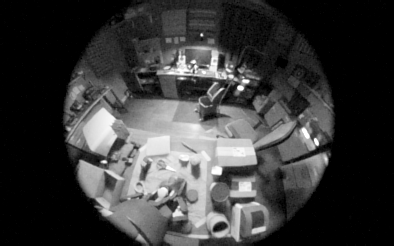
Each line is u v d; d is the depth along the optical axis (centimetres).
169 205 10.9
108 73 131.7
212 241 47.2
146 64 190.2
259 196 83.8
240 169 43.3
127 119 162.3
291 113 106.6
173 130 153.8
